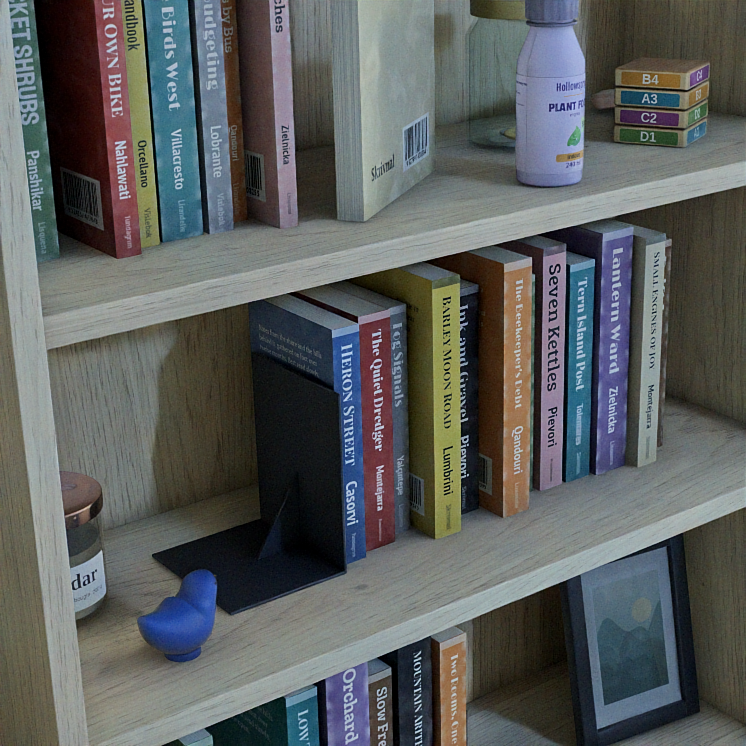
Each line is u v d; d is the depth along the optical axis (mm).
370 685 1104
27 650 855
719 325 1295
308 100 1137
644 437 1209
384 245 897
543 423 1159
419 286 1048
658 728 1378
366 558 1079
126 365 1105
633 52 1304
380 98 944
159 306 816
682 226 1304
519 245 1129
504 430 1110
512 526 1121
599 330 1160
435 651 1130
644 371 1188
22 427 780
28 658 856
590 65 1299
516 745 1359
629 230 1148
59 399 1080
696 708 1392
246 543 1101
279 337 1066
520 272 1075
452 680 1141
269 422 1094
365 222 939
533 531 1113
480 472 1144
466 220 937
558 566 1069
